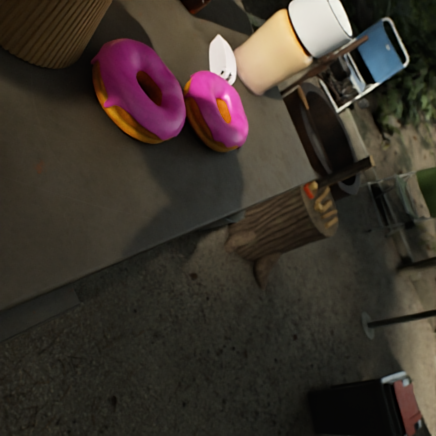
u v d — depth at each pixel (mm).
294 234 1891
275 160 609
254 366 1864
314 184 1892
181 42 508
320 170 2297
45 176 292
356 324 2933
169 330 1539
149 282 1541
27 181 279
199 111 437
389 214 4478
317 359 2331
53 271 272
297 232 1878
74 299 588
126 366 1343
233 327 1841
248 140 562
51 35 298
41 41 300
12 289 247
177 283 1656
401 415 1779
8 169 272
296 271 2502
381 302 3514
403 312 3903
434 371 4041
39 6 278
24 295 251
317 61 4528
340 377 2472
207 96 441
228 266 1968
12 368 1074
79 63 357
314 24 525
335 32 525
